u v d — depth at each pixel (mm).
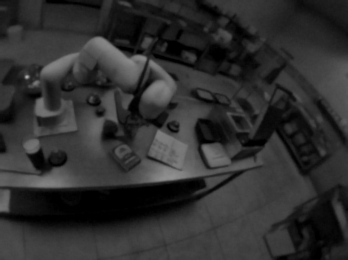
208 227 1618
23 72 684
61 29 2789
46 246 911
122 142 801
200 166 919
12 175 468
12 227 845
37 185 504
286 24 3864
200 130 1076
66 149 648
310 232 1763
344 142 2698
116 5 2251
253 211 2003
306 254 1400
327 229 1263
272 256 1604
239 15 3508
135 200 1290
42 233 957
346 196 1420
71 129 703
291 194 2623
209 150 984
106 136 781
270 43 4442
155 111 467
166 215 1532
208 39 3243
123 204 1226
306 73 3552
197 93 1352
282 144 3701
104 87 982
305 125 3645
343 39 2450
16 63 1776
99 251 1084
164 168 812
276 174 2781
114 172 689
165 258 1256
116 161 725
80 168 630
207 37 3197
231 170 1006
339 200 1390
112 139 786
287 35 3905
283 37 4033
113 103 932
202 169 912
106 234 1198
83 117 785
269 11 3481
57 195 1033
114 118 869
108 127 742
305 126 3645
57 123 668
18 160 513
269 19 3700
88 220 1204
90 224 1191
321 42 3027
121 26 3134
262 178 2520
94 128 777
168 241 1371
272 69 4493
